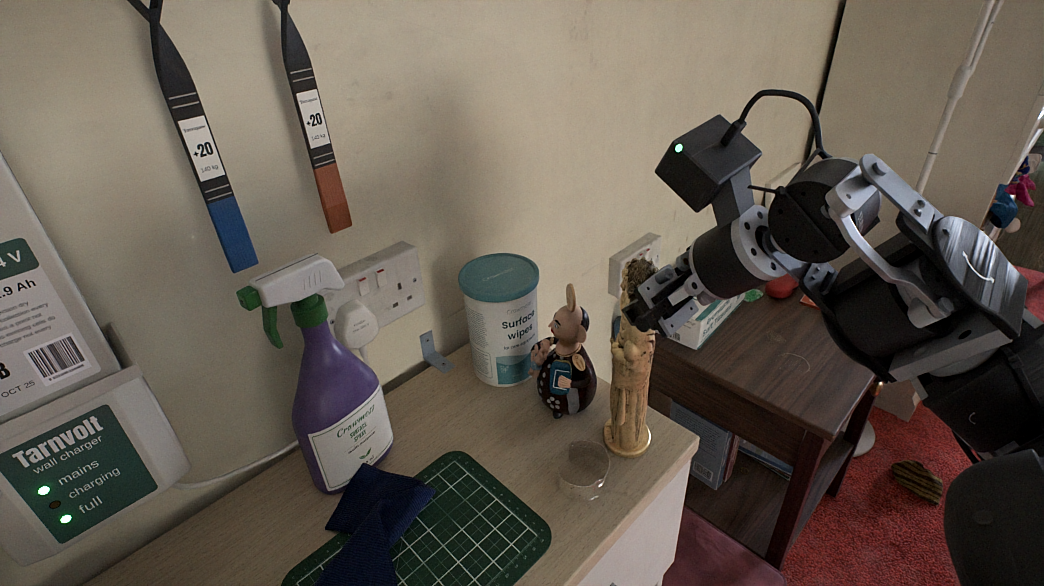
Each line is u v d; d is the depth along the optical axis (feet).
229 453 2.133
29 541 1.480
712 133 1.348
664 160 1.334
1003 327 1.047
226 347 1.975
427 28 2.099
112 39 1.457
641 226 3.767
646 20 3.023
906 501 5.089
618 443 2.135
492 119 2.487
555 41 2.595
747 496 4.420
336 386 1.900
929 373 1.252
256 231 1.906
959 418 1.138
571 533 1.888
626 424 2.057
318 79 1.875
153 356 1.809
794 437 3.382
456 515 1.959
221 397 2.029
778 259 1.312
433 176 2.364
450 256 2.599
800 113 5.113
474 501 2.003
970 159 4.595
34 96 1.389
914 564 4.603
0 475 1.372
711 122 1.372
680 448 2.164
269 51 1.737
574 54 2.716
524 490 2.042
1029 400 1.088
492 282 2.314
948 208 4.844
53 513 1.489
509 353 2.397
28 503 1.437
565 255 3.255
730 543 3.767
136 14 1.474
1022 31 4.074
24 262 1.274
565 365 2.183
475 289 2.276
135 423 1.564
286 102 1.827
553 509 1.969
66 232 1.531
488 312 2.282
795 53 4.567
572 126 2.894
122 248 1.640
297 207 1.981
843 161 1.201
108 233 1.602
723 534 3.855
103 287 1.640
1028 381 1.066
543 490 2.038
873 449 5.593
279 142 1.856
